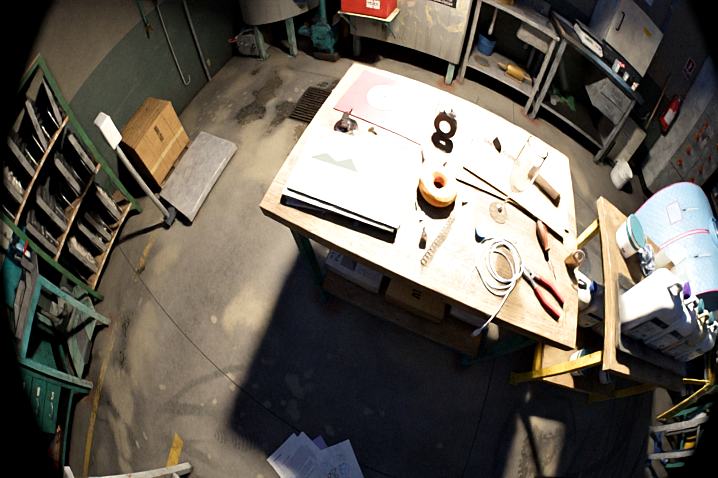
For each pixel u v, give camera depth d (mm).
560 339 466
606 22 1067
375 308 1069
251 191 1596
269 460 934
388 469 955
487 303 511
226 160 1647
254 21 1950
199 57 1980
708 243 464
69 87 653
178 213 1515
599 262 1413
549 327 481
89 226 1033
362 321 1273
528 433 982
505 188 629
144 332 1128
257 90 2087
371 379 1151
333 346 1215
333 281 1114
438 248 565
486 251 564
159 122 1355
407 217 597
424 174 608
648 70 1148
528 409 1043
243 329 1221
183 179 1551
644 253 576
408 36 1934
